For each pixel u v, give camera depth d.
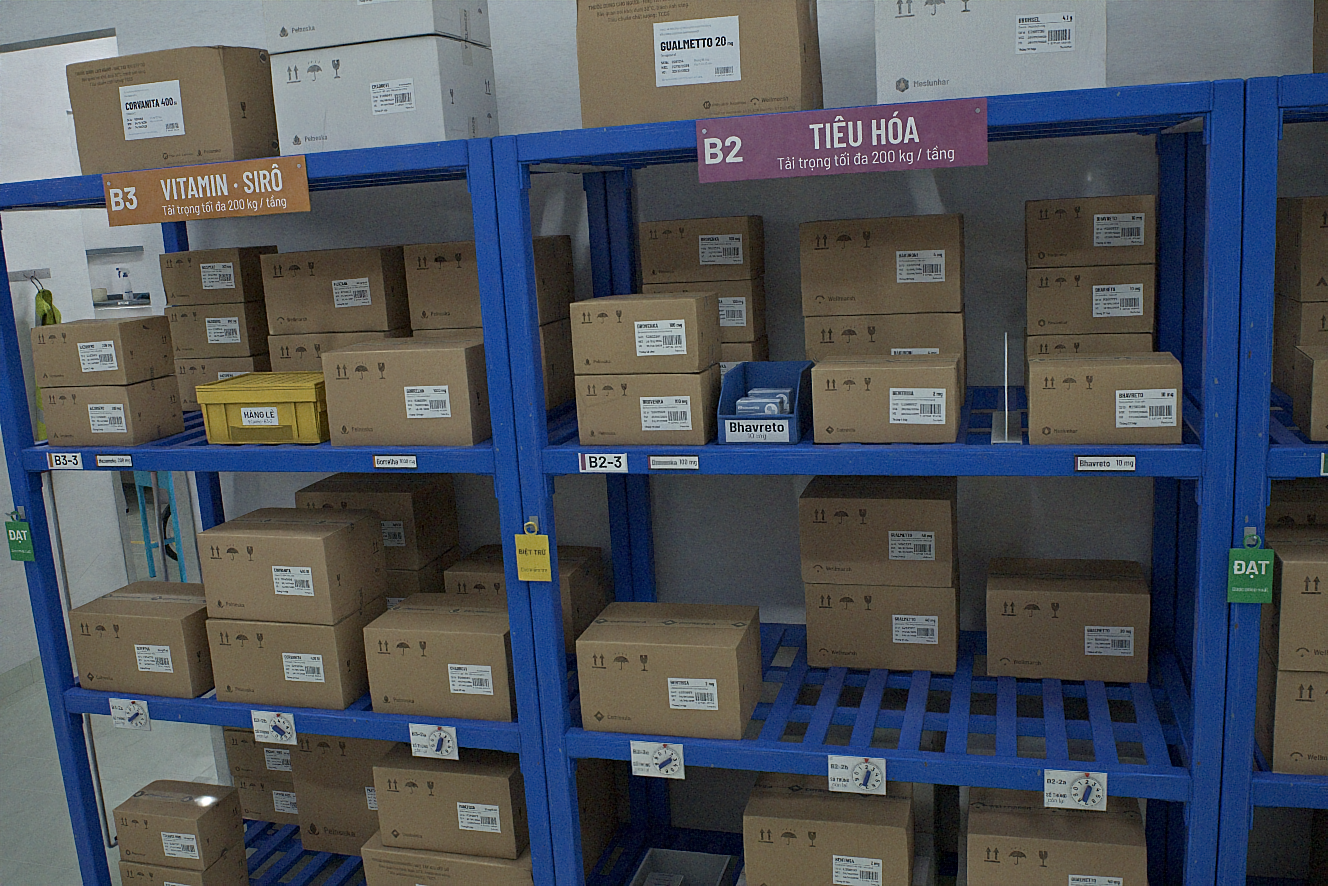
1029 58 2.016
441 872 2.609
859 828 2.335
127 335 2.590
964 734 2.294
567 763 2.427
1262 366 1.898
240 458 2.500
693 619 2.458
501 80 2.946
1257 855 2.800
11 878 3.365
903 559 2.566
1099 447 2.008
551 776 2.440
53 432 2.675
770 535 2.988
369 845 2.676
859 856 2.346
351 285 2.823
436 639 2.488
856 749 2.262
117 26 3.228
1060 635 2.498
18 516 2.683
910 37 2.066
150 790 2.952
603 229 2.845
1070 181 2.618
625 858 3.035
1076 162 2.606
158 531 3.246
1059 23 1.990
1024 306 2.701
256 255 3.039
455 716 2.515
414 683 2.524
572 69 2.888
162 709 2.705
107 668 2.758
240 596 2.613
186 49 2.488
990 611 2.535
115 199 2.455
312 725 2.589
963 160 1.963
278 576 2.568
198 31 3.159
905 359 2.212
